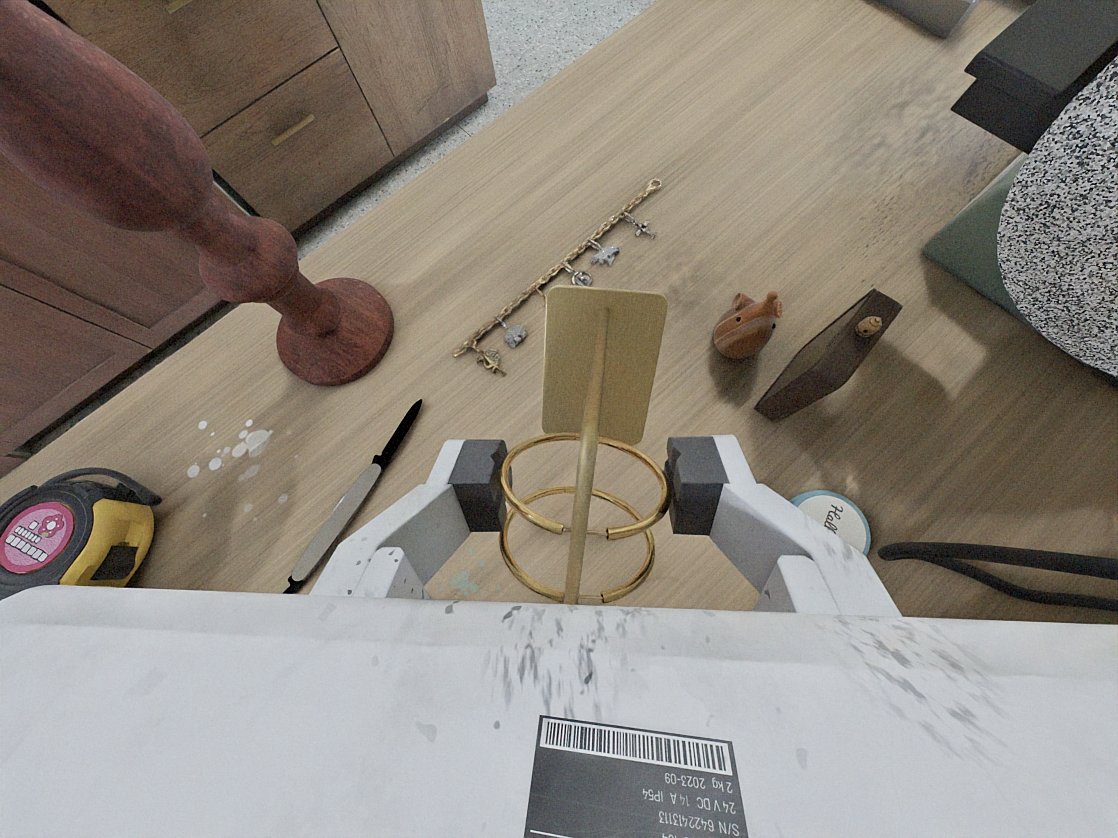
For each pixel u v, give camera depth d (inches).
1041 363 8.64
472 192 10.98
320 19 38.61
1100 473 7.99
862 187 10.12
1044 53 4.76
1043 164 5.32
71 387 45.71
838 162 10.37
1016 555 4.97
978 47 11.03
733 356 8.87
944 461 8.26
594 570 8.19
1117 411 8.27
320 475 9.15
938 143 10.31
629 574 8.13
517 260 10.29
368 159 51.17
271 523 8.94
